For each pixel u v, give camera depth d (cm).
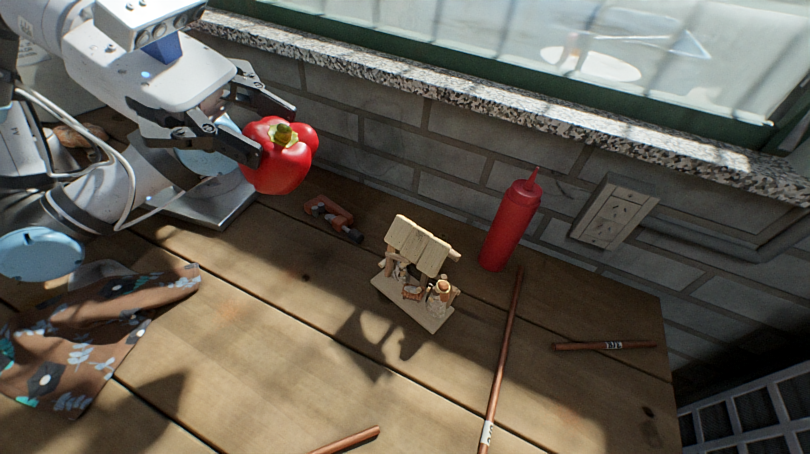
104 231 41.9
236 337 42.7
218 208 56.9
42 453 32.4
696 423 51.5
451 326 47.1
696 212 46.1
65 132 65.0
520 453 36.6
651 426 40.1
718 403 49.7
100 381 36.7
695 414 52.3
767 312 51.1
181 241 53.2
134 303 41.1
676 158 40.0
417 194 67.6
